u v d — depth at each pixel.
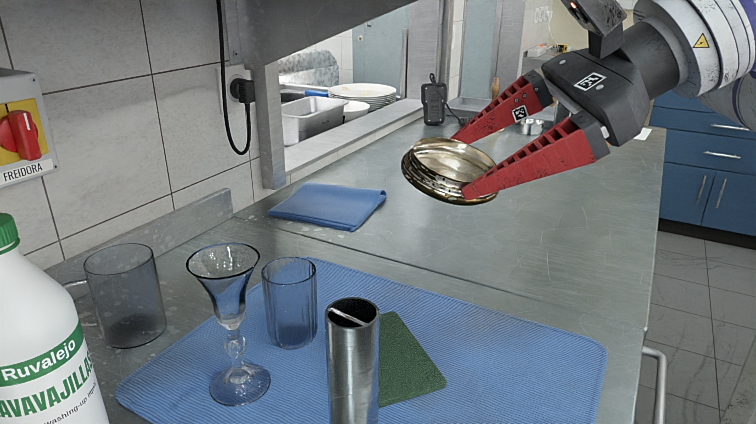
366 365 0.342
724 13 0.370
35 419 0.406
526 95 0.487
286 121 1.482
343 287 0.772
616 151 1.416
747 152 2.616
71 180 0.713
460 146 0.499
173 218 0.870
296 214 0.998
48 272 0.694
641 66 0.402
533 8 2.841
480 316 0.708
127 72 0.754
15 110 0.545
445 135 1.541
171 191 0.874
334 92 1.948
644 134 1.575
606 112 0.375
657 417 0.574
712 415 1.725
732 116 0.536
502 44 2.769
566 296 0.761
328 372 0.354
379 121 1.558
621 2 2.971
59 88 0.671
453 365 0.618
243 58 0.950
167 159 0.853
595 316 0.720
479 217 1.012
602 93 0.389
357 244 0.905
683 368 1.939
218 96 0.922
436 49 1.752
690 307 2.307
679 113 2.703
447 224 0.982
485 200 0.443
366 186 1.157
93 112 0.721
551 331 0.679
